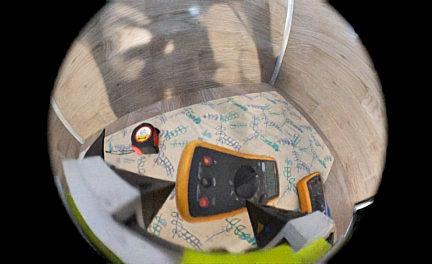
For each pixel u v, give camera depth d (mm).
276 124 281
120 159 180
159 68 243
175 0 73
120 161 177
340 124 180
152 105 322
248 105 331
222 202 79
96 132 224
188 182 73
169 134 243
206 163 90
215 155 98
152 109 307
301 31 158
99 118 209
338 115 183
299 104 378
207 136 244
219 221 130
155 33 145
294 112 334
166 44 191
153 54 196
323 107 251
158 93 310
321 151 218
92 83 110
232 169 101
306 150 223
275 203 145
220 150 104
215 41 241
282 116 309
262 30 227
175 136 240
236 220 130
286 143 238
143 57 185
